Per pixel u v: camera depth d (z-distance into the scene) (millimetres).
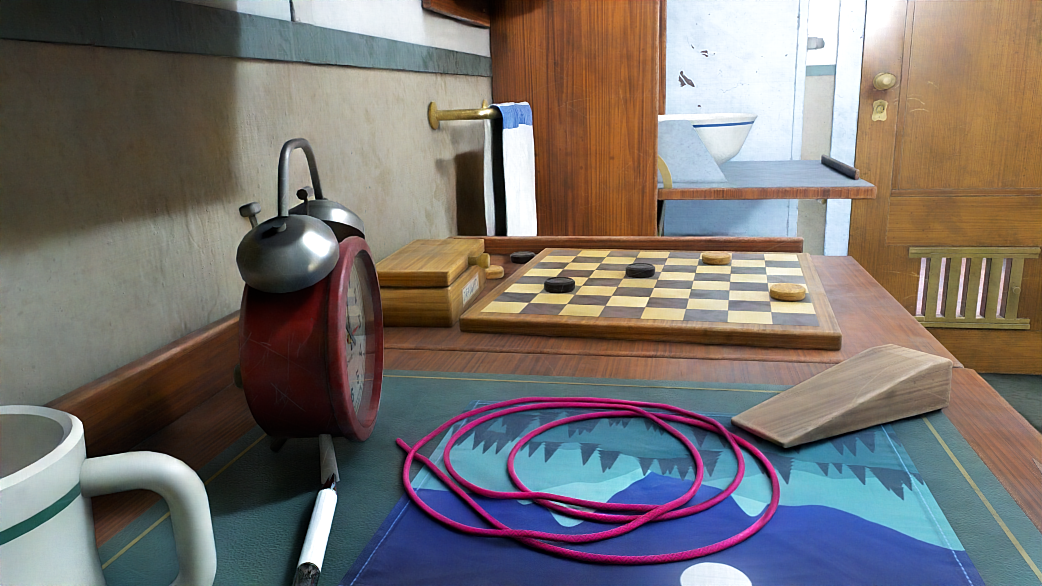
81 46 414
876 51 2354
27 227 382
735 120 1378
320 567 307
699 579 298
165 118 482
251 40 569
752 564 306
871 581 293
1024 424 430
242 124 567
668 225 1941
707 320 597
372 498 373
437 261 678
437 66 998
